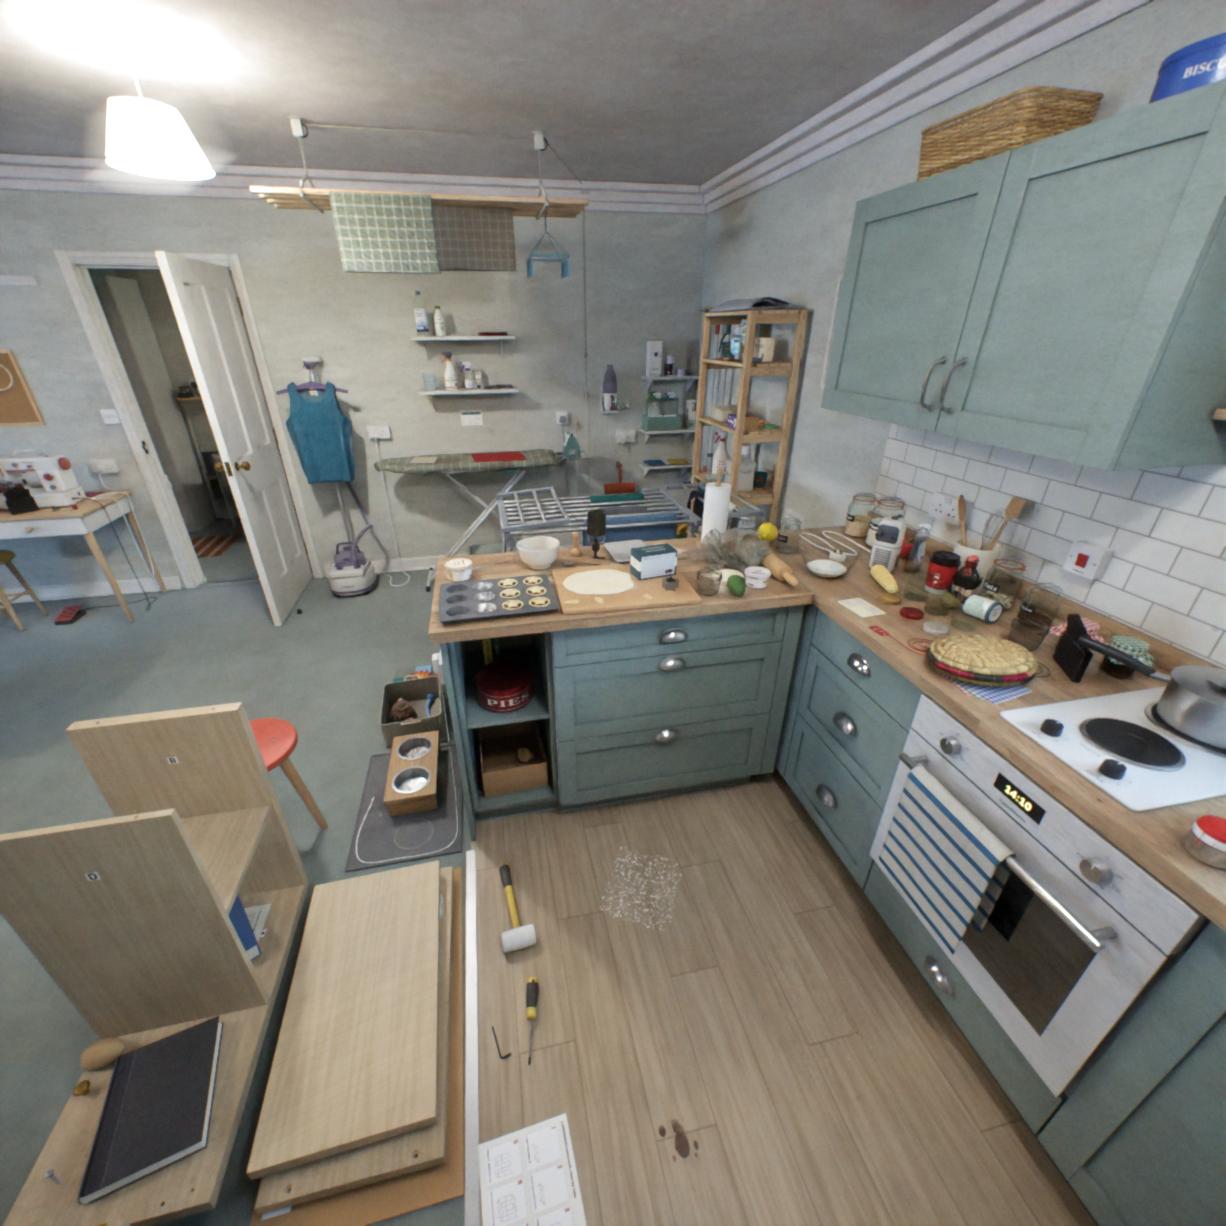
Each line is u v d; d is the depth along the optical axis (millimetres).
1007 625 1593
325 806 2189
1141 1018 976
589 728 1906
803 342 2757
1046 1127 1185
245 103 2210
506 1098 1358
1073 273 1216
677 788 2224
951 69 1756
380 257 2476
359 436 3835
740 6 1563
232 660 3162
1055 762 1095
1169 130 1028
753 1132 1298
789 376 2783
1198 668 1178
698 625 1812
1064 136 1201
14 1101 1365
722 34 1710
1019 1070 1236
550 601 1711
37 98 2168
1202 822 891
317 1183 1181
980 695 1291
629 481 4380
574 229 3546
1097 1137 1078
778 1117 1322
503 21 1629
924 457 2079
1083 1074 1111
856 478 2467
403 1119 1228
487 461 3701
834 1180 1226
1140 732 1148
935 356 1594
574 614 1672
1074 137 1182
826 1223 1168
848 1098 1354
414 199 2412
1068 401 1251
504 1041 1465
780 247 2874
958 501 1763
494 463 3659
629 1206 1192
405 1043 1357
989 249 1393
